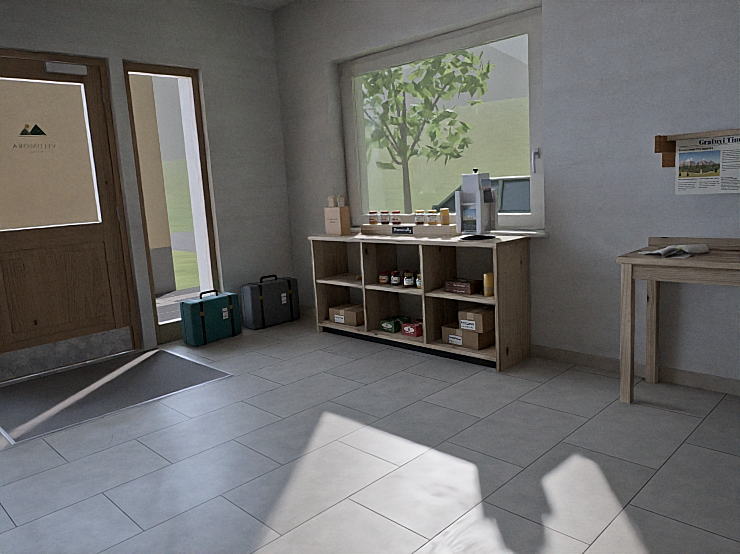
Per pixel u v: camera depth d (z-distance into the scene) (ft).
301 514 6.697
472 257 12.643
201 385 11.423
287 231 17.191
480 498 6.804
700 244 8.806
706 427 8.283
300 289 17.384
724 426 8.280
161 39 14.082
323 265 14.974
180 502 7.118
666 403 9.204
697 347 9.704
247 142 16.004
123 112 13.552
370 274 13.638
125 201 13.765
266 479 7.556
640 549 5.723
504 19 11.788
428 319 12.393
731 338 9.319
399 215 13.627
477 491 6.960
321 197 16.041
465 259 12.786
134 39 13.620
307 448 8.382
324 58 15.101
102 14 13.075
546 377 10.703
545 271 11.496
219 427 9.323
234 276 15.996
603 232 10.544
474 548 5.894
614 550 5.732
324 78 15.218
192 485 7.516
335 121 15.459
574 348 11.304
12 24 11.845
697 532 5.934
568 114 10.674
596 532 6.034
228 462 8.096
